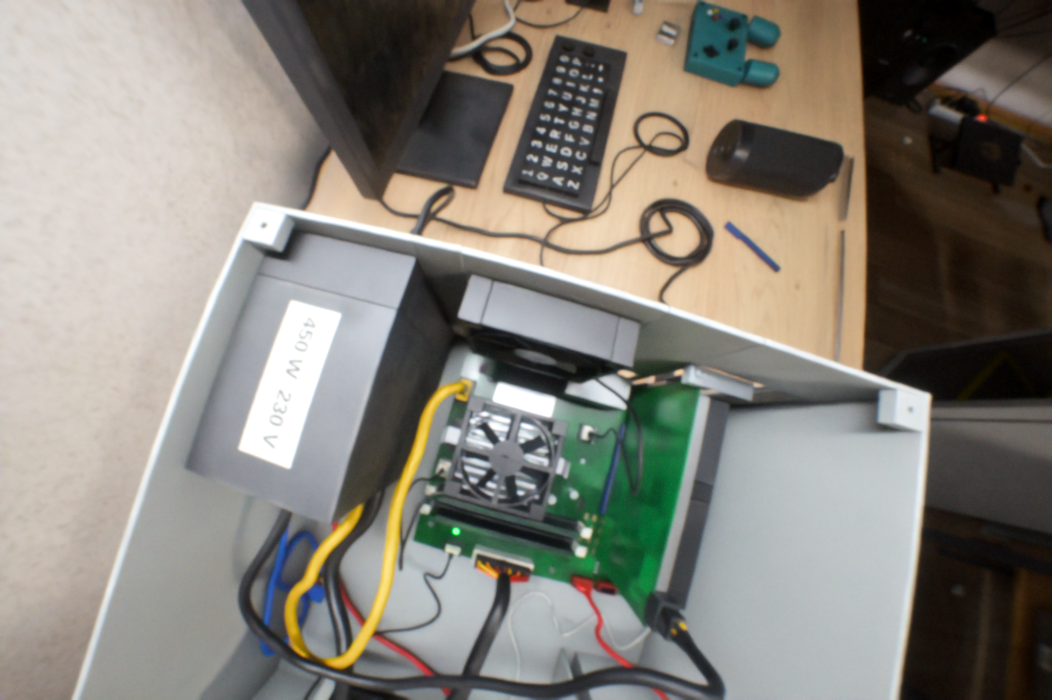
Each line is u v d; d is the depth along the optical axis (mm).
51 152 150
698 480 184
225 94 231
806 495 169
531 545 243
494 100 346
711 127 360
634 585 188
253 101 256
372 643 267
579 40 361
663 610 157
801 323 322
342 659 186
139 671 126
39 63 135
